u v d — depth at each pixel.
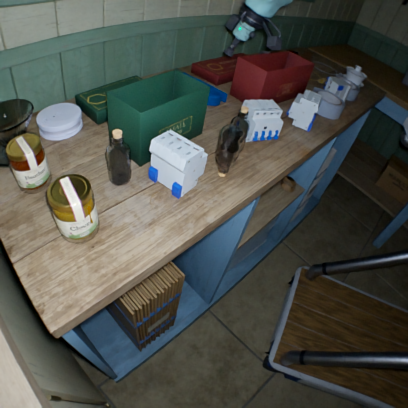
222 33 0.879
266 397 0.977
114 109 0.481
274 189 1.113
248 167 0.564
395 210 1.488
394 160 1.557
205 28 0.813
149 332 0.880
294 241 1.537
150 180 0.502
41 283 0.345
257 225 0.979
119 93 0.494
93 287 0.357
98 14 0.554
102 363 0.656
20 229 0.393
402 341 1.038
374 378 0.921
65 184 0.356
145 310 0.707
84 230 0.379
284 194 1.103
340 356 0.779
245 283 1.329
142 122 0.451
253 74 0.673
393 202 1.535
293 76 0.735
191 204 0.478
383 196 1.555
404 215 1.356
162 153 0.443
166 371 1.011
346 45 1.644
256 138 0.590
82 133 0.565
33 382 0.252
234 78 0.726
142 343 0.938
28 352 0.383
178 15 0.712
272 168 0.574
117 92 0.489
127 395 0.920
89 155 0.523
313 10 1.150
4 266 0.680
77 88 0.653
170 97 0.611
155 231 0.432
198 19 0.760
